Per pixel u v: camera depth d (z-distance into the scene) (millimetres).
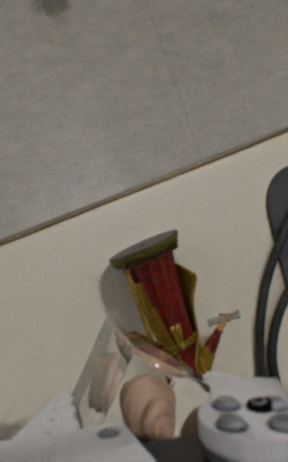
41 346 228
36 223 1070
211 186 262
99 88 1133
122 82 1153
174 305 225
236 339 262
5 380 222
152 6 1188
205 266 258
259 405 82
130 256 208
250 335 265
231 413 78
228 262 263
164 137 1181
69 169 1100
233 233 264
